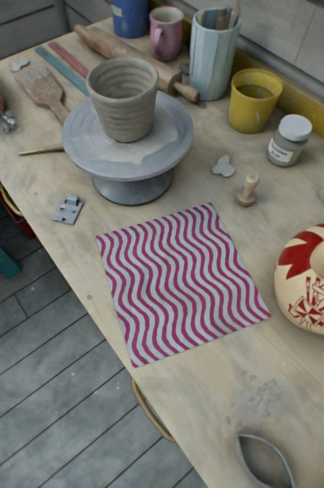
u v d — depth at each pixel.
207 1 0.721
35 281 1.456
